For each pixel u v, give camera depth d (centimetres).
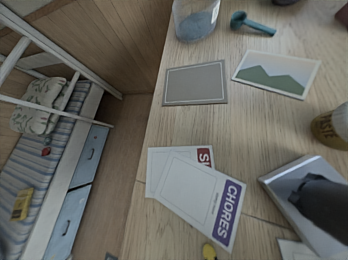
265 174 14.3
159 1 41.5
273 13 21.5
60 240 82.5
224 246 13.0
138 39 58.6
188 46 25.7
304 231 10.7
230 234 13.2
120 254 16.6
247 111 17.4
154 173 18.6
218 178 15.3
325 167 11.6
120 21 50.8
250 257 12.5
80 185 101.3
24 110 82.6
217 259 12.9
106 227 90.7
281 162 14.2
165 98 22.6
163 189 17.1
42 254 72.8
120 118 123.9
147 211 17.3
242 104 17.9
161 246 15.3
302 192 10.8
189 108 20.6
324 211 8.8
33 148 88.2
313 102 15.1
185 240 14.7
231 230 13.3
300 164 12.3
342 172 12.3
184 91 21.7
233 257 12.9
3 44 78.7
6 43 77.2
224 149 16.7
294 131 14.8
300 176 12.0
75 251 92.4
